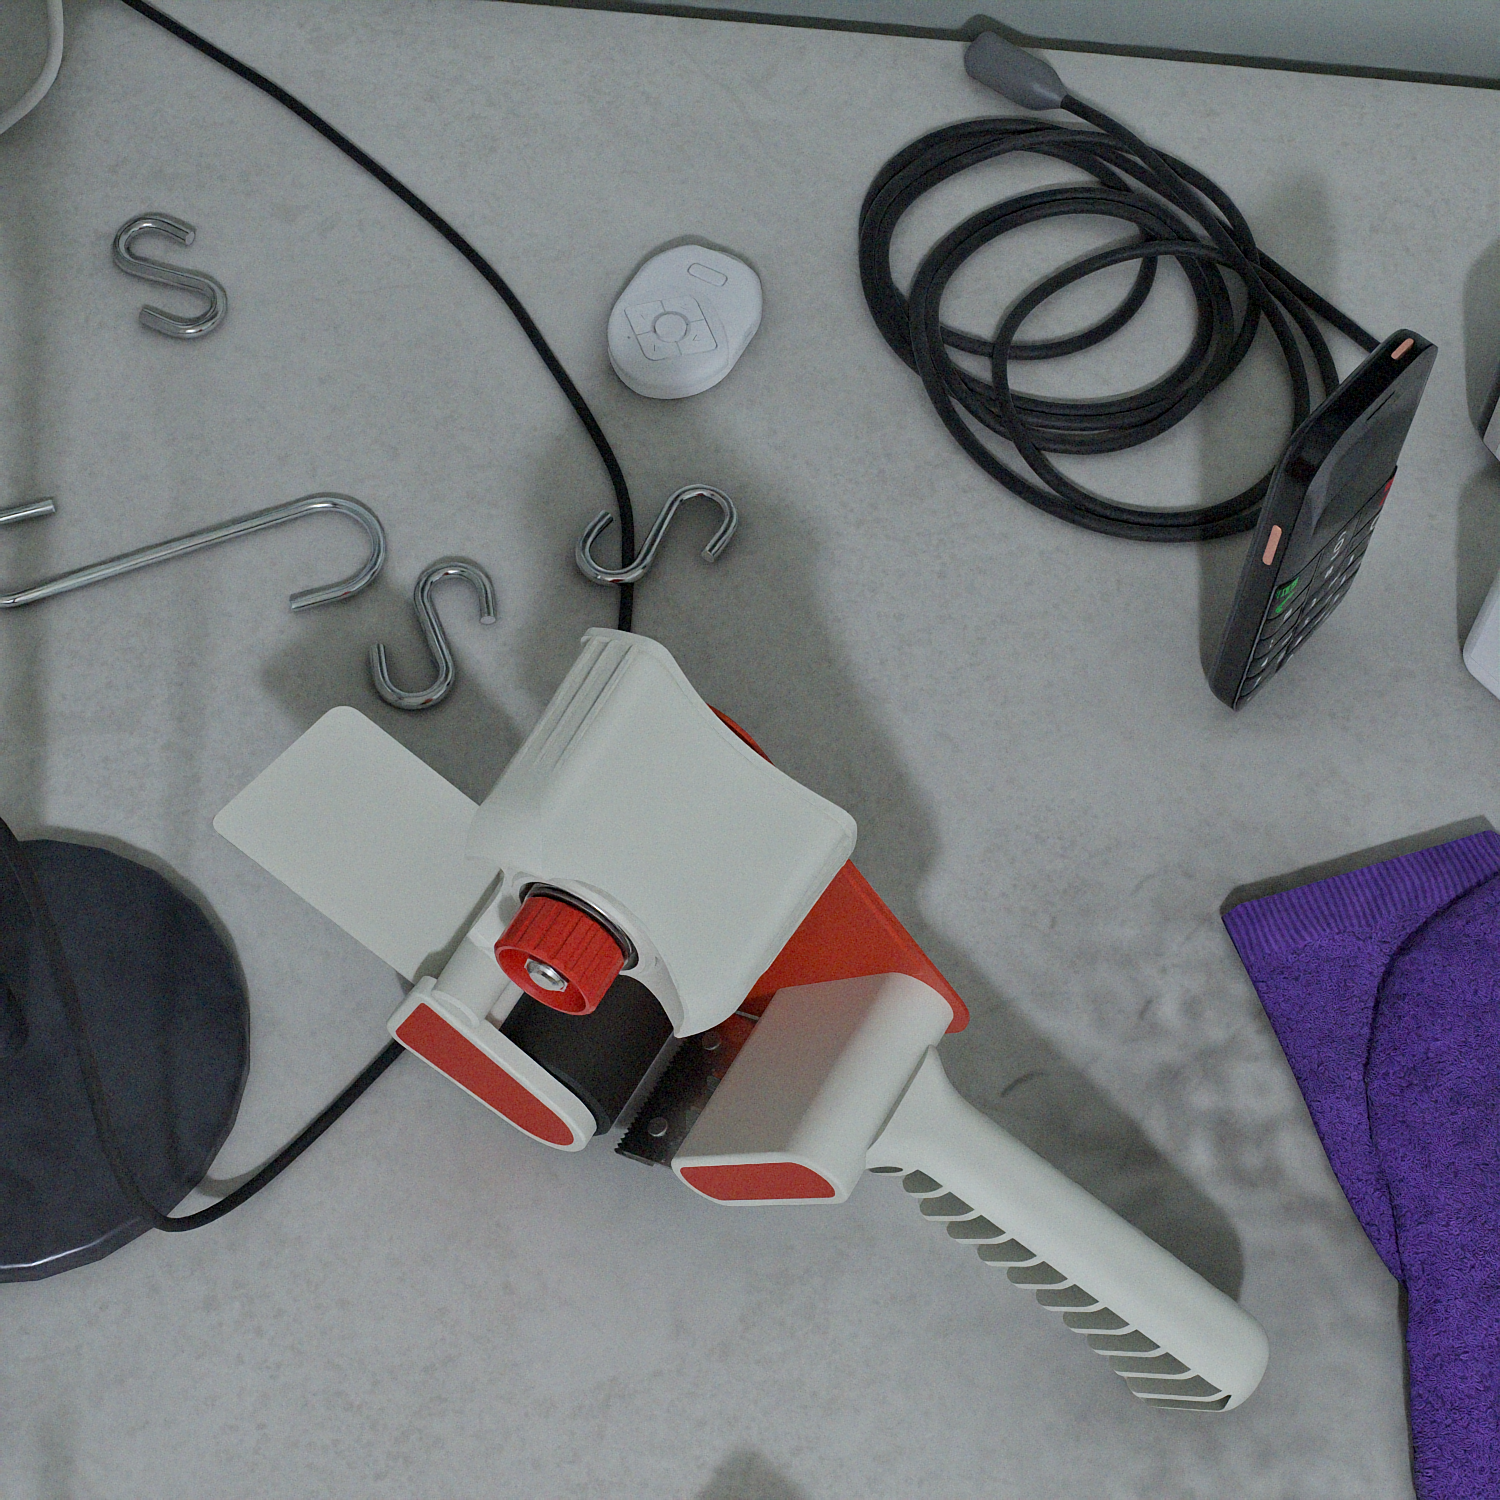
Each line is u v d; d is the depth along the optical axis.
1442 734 0.794
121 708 0.786
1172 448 0.841
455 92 0.903
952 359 0.855
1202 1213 0.720
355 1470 0.681
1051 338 0.860
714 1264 0.710
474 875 0.705
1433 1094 0.721
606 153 0.892
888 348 0.857
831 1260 0.711
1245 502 0.827
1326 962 0.748
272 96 0.899
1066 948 0.757
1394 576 0.820
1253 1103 0.736
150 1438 0.684
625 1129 0.727
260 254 0.868
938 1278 0.710
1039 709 0.794
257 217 0.875
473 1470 0.682
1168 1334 0.655
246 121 0.895
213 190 0.880
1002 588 0.814
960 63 0.916
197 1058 0.723
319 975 0.747
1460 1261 0.699
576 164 0.890
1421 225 0.887
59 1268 0.701
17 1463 0.680
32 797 0.771
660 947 0.583
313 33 0.914
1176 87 0.913
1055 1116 0.733
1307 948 0.750
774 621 0.806
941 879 0.766
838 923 0.653
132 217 0.874
